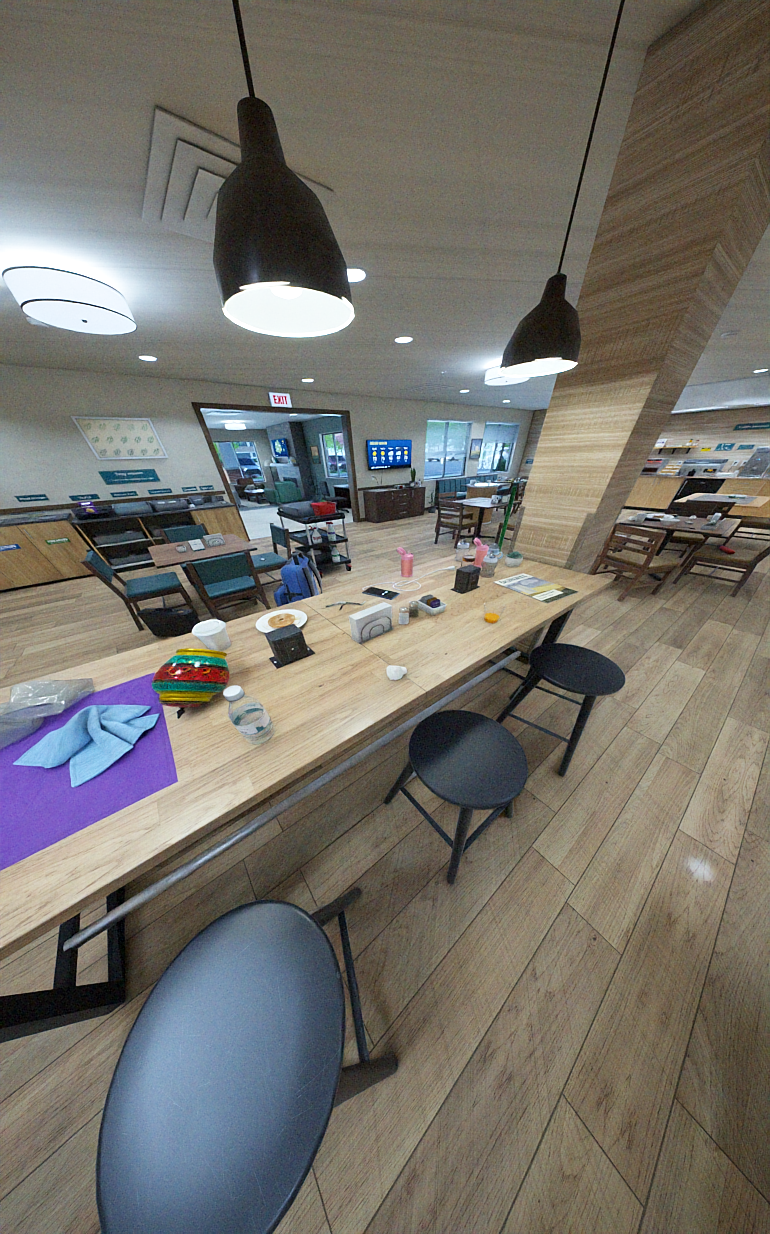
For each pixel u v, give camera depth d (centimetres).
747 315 236.7
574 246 148.3
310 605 121.0
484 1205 57.3
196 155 96.0
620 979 81.1
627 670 192.4
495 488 547.4
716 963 83.1
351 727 66.2
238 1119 38.3
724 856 104.5
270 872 104.4
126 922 94.1
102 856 45.9
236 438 1011.3
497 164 104.3
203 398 389.4
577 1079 68.5
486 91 83.0
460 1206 57.3
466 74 79.1
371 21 68.8
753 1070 68.8
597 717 159.7
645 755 139.4
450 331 248.3
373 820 118.2
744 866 101.9
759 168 73.6
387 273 165.3
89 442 349.4
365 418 529.2
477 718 94.3
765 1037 72.6
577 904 94.7
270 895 98.9
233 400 408.4
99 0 64.3
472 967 83.8
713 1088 67.0
